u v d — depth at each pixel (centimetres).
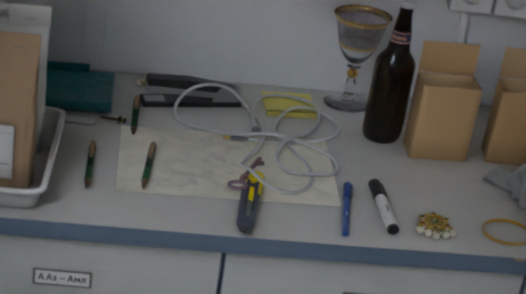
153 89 191.8
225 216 164.2
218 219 163.3
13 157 160.7
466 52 184.2
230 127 189.0
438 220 168.1
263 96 197.8
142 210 163.1
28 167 161.8
